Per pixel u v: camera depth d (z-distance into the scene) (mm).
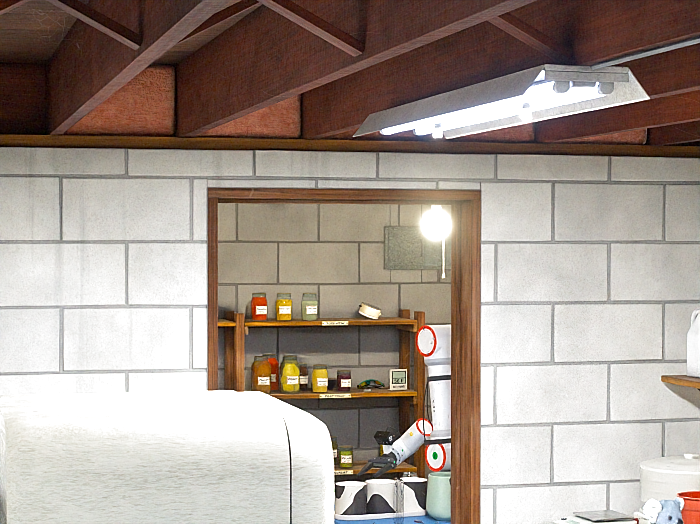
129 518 2958
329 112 4908
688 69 3488
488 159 5365
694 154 5583
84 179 5033
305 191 5205
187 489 2984
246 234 7807
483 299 5365
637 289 5504
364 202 5372
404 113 3840
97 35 3612
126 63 3088
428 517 5823
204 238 5130
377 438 6182
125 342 5071
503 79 3225
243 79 4092
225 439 3023
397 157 5285
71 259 5026
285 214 7854
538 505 5423
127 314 5071
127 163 5071
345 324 7600
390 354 7994
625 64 3803
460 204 5457
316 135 5073
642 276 5508
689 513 5008
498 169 5373
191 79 4893
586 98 3153
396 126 3825
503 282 5383
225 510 3003
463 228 5429
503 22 3043
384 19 2835
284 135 5237
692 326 5399
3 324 4976
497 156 5373
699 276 5562
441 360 6014
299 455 3045
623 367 5494
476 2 2362
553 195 5428
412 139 5381
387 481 5904
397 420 8007
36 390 5003
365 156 5259
